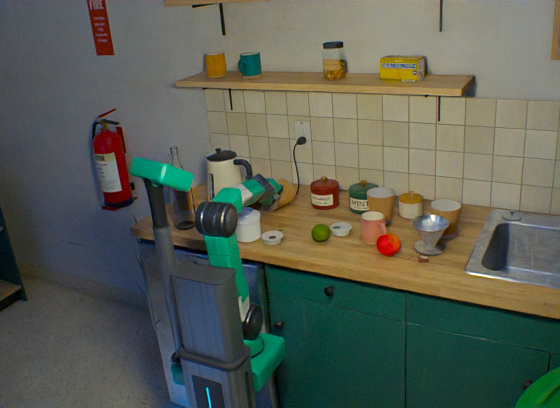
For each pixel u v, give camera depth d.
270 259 1.941
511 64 1.906
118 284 3.392
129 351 2.982
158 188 1.617
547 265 1.970
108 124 2.930
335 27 2.155
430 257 1.816
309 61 2.260
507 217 2.009
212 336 1.630
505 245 2.016
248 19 2.319
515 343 1.662
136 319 3.255
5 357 3.010
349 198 2.178
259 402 2.249
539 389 1.312
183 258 2.147
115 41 2.700
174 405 2.582
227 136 2.580
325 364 2.057
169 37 2.541
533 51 1.858
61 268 3.620
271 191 1.900
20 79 3.134
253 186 1.812
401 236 1.965
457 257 1.801
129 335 3.115
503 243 2.014
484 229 1.952
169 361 2.431
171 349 2.393
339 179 2.385
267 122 2.449
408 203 2.057
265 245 1.988
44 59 2.981
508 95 1.949
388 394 1.968
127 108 2.824
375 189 2.098
